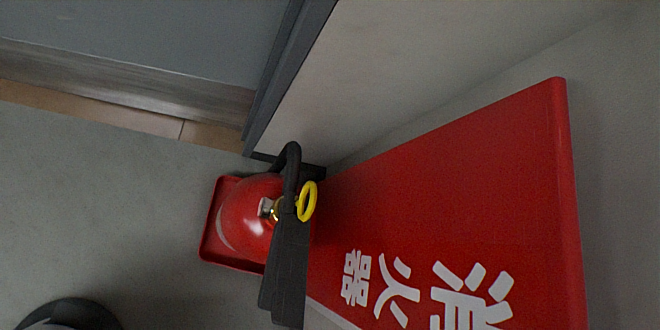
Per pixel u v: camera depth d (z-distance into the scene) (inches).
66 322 23.28
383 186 13.01
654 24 7.06
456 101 12.81
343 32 10.91
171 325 25.41
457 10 8.97
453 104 12.95
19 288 26.20
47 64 25.38
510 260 6.91
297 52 12.48
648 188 6.52
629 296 6.39
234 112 25.90
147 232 27.59
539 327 6.06
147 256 26.99
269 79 17.99
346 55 12.07
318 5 9.89
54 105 31.20
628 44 7.51
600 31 8.21
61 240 27.36
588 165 7.70
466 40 9.94
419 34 10.16
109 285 26.29
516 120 7.64
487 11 8.78
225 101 24.24
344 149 21.81
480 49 10.16
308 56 12.71
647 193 6.52
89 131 30.37
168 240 27.39
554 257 6.11
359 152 21.04
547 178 6.60
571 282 5.78
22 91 31.66
